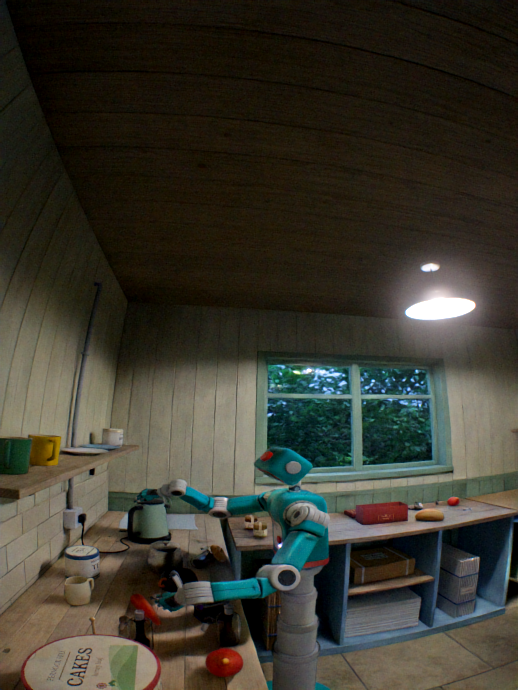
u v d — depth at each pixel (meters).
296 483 0.974
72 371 1.246
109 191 1.029
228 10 0.422
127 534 1.301
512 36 0.410
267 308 2.230
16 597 0.623
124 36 0.468
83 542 1.054
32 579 0.733
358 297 2.007
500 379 2.392
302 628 0.807
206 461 1.870
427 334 2.406
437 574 1.388
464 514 1.620
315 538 0.797
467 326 2.500
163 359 2.032
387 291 1.900
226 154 0.877
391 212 1.147
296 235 1.338
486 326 2.522
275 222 1.245
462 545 1.841
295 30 0.472
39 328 0.940
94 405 1.543
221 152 0.870
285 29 0.470
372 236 1.322
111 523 1.445
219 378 2.050
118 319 1.914
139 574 0.902
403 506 1.635
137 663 0.386
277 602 1.268
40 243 0.867
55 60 0.504
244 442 1.943
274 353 2.157
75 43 0.467
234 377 2.067
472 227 1.197
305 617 0.835
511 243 1.283
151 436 1.867
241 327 2.185
